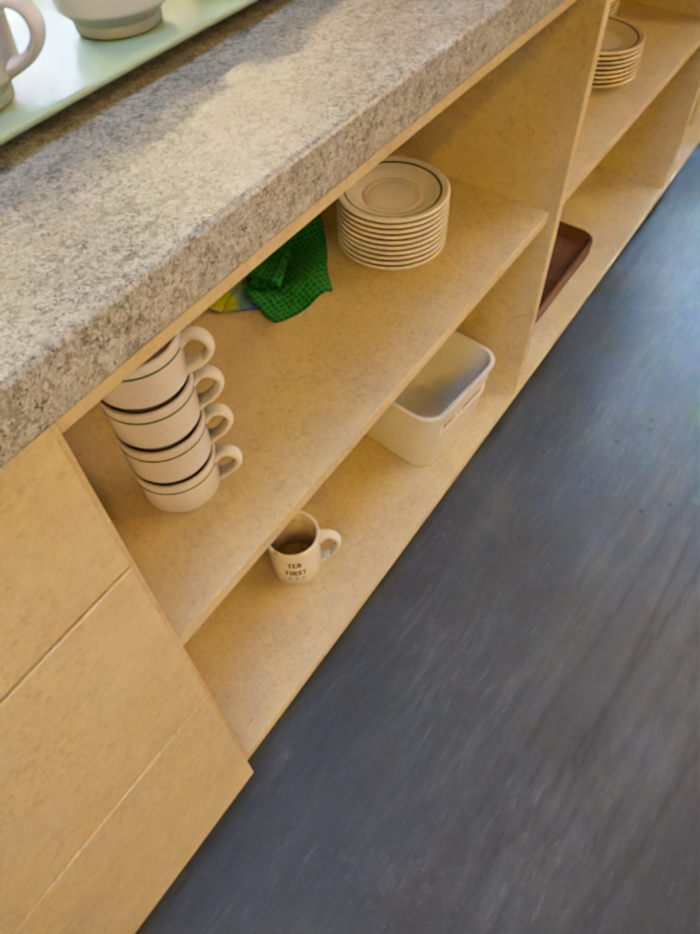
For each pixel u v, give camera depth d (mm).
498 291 1162
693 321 1580
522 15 521
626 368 1500
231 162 373
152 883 796
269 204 374
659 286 1652
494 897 938
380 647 1151
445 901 937
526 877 951
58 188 364
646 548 1245
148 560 688
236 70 436
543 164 957
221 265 364
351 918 928
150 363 539
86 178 368
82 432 785
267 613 1064
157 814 708
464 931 916
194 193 357
